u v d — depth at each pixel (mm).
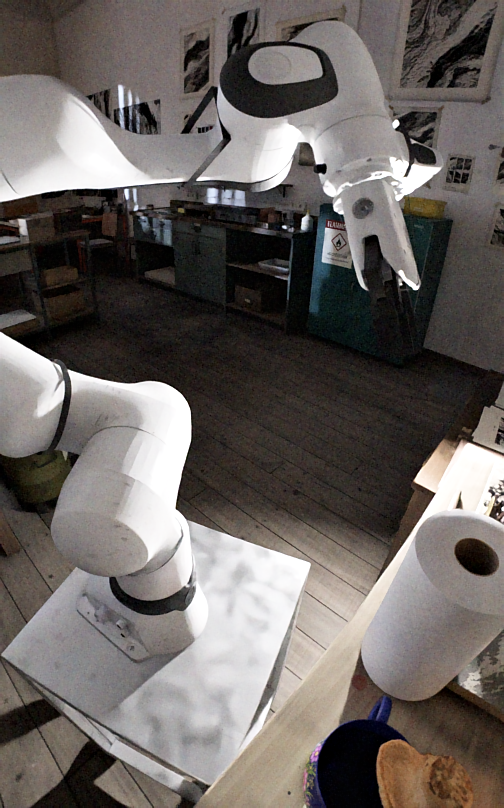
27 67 4834
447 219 2625
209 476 1964
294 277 3258
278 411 2479
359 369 3004
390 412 2508
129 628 532
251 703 488
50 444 402
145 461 364
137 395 426
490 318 2796
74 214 2999
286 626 591
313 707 410
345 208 347
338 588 1448
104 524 306
